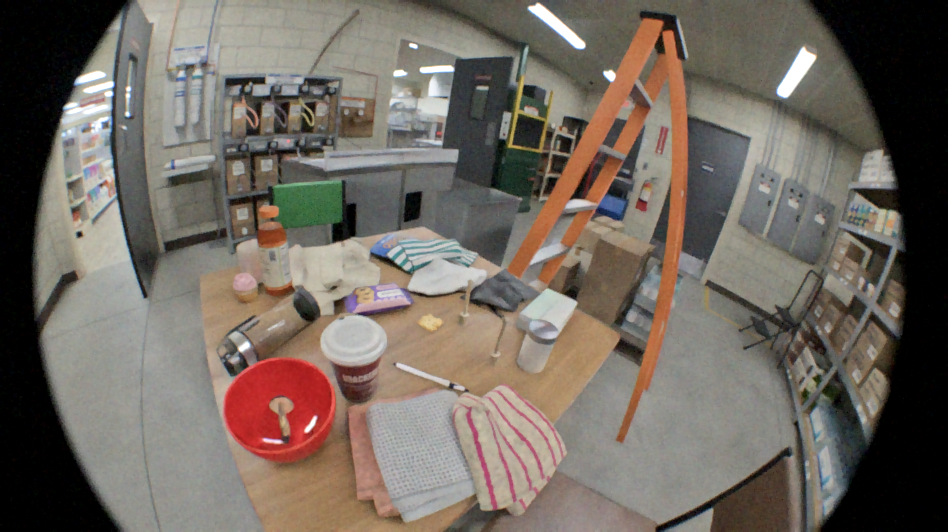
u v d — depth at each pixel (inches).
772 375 64.44
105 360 29.70
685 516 15.17
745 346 77.52
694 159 120.50
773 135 82.07
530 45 148.28
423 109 384.95
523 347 20.84
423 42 110.89
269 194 41.40
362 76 101.52
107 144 90.71
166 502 17.87
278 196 42.29
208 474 25.59
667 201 137.38
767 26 35.62
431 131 245.92
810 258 79.45
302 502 9.82
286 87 70.32
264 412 12.63
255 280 22.65
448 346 22.21
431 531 10.15
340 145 110.62
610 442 45.46
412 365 19.80
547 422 15.55
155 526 13.59
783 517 5.94
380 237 38.49
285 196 43.09
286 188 42.73
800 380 52.42
